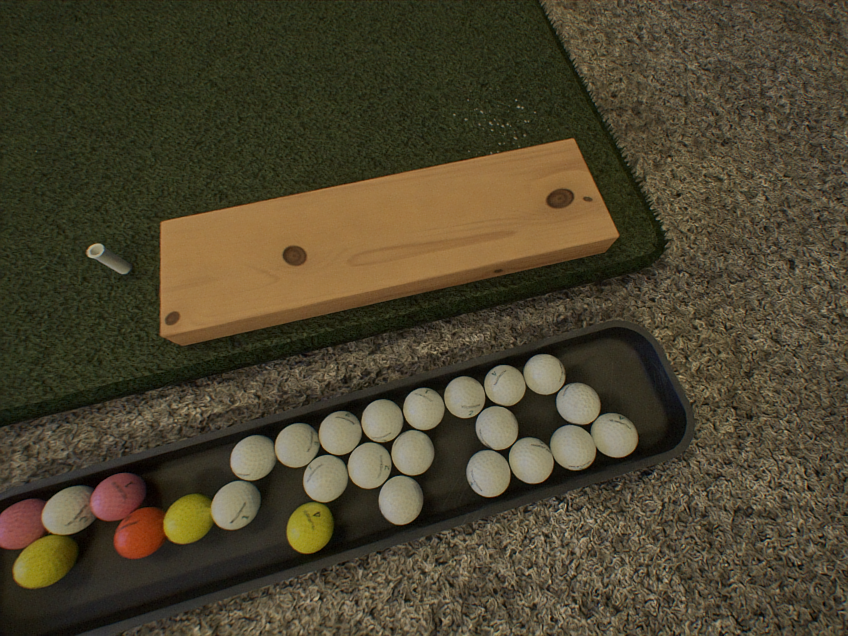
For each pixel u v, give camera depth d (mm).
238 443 376
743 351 436
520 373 395
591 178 439
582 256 442
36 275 454
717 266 470
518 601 359
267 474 397
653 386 416
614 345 435
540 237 414
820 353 432
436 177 443
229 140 518
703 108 556
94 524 384
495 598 360
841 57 581
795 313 449
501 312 455
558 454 369
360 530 377
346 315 429
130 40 587
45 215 483
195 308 394
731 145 532
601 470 369
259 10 605
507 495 374
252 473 364
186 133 524
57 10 613
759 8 613
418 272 403
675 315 451
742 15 612
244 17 600
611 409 412
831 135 528
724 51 591
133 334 426
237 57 571
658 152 531
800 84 559
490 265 407
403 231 420
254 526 381
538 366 389
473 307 434
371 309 431
